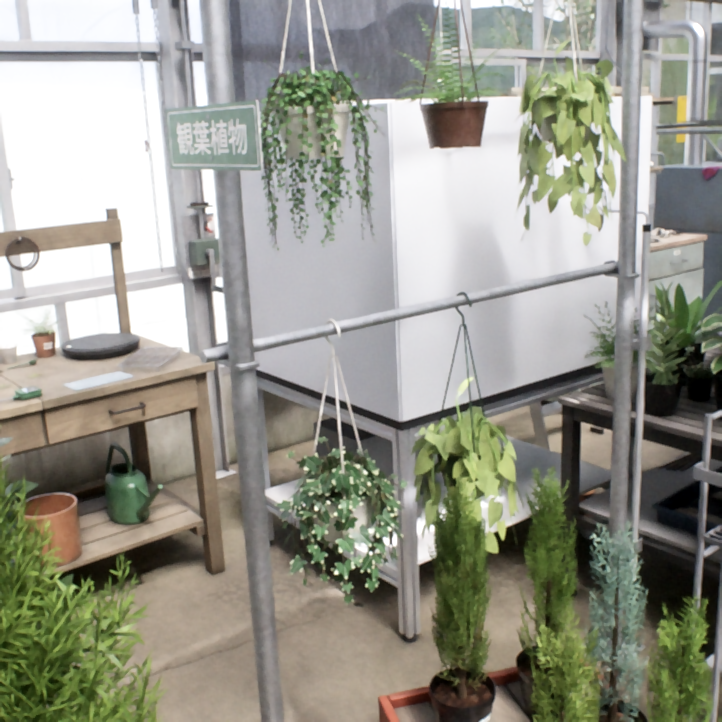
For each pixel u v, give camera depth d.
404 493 2.603
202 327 3.992
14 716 0.698
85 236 3.287
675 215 5.642
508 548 3.314
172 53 3.624
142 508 3.087
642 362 2.476
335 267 2.633
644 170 2.992
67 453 3.748
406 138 2.349
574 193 2.092
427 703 1.702
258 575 1.742
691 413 2.592
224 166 1.512
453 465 2.088
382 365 2.539
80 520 3.206
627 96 2.231
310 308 2.787
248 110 1.420
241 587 3.121
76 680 0.742
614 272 2.389
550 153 2.085
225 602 3.026
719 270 5.478
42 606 0.827
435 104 1.863
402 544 2.659
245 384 1.640
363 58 4.122
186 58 3.619
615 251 2.975
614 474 2.501
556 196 2.101
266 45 3.762
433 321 2.527
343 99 1.619
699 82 5.485
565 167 2.286
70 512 2.860
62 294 3.617
